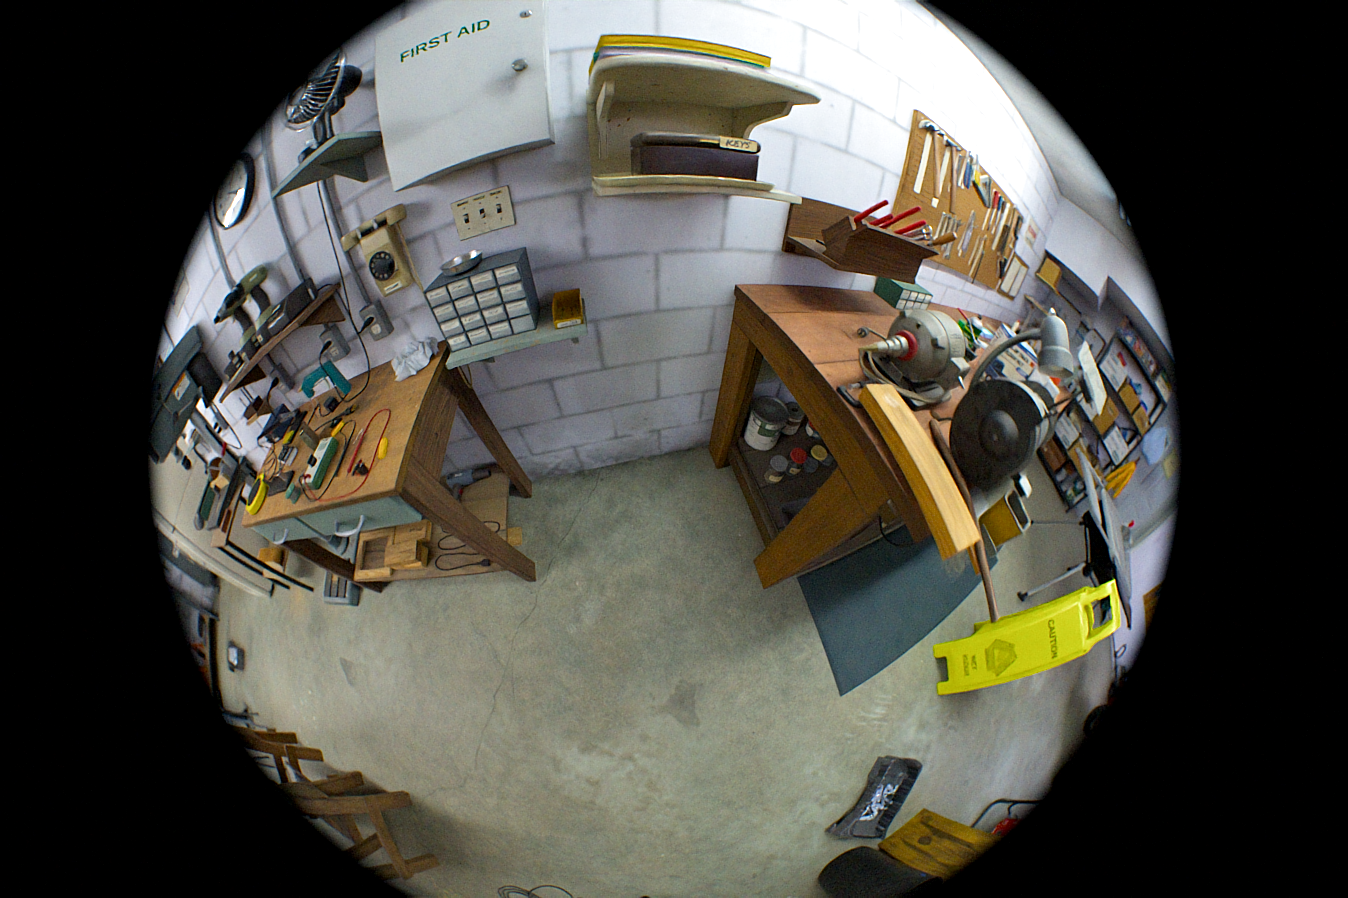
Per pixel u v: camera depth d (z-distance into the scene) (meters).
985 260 0.825
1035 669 0.296
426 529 1.013
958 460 0.427
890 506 0.451
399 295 0.585
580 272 0.747
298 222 0.222
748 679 0.927
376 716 0.597
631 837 0.479
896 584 1.098
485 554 0.826
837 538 0.642
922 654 0.868
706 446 1.607
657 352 1.054
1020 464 0.280
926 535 0.376
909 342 0.487
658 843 0.460
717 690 0.906
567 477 1.482
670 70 0.205
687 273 0.831
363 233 0.372
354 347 0.620
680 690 0.910
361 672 0.716
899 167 0.534
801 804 0.536
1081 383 0.146
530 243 0.635
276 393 0.516
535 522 1.328
